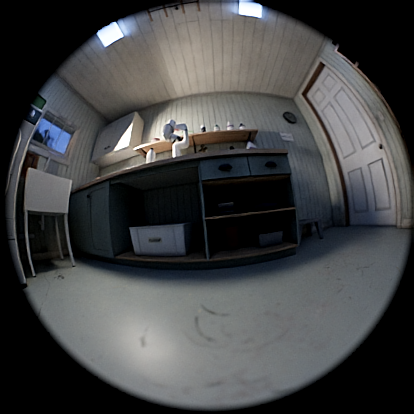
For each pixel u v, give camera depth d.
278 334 0.211
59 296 0.180
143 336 0.229
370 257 0.264
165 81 1.264
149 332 0.258
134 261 0.938
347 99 0.473
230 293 0.542
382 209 0.421
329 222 1.361
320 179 1.436
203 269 0.899
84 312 0.211
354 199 0.943
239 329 0.286
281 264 0.759
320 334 0.121
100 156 1.357
